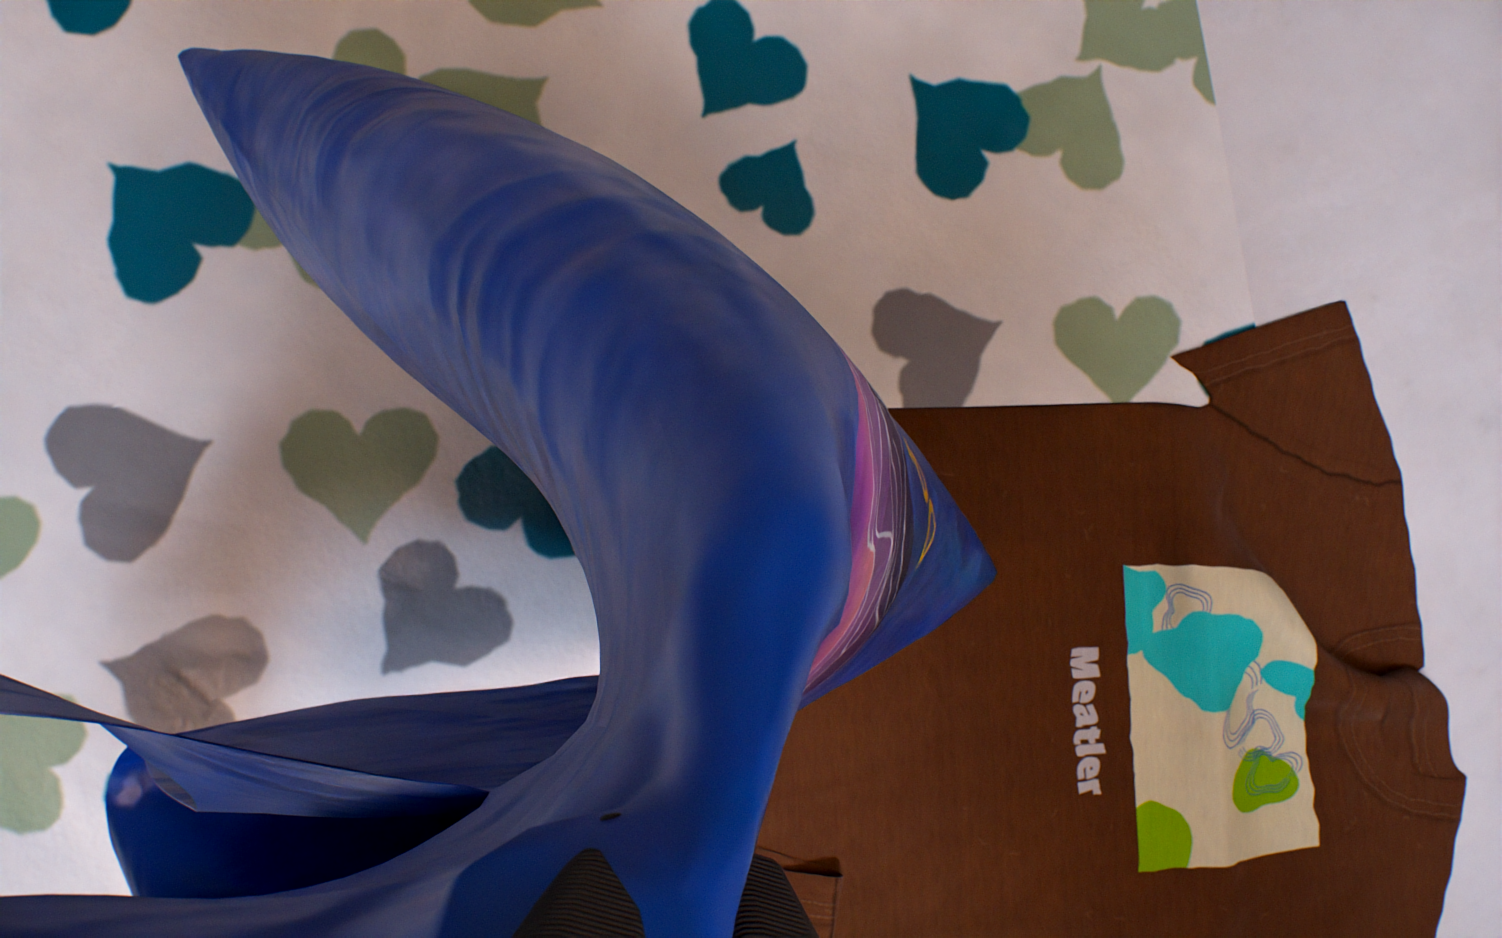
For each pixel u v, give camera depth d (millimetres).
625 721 91
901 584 306
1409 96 635
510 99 556
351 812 191
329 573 533
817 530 90
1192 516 584
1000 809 576
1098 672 587
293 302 536
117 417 522
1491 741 625
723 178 571
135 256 526
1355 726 603
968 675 577
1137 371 601
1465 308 634
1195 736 587
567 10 562
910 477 289
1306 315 616
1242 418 606
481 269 161
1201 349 604
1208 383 605
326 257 234
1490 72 644
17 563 512
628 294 133
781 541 88
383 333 216
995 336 590
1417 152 634
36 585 513
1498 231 640
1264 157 619
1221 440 604
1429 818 614
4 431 514
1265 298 615
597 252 147
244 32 538
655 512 104
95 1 528
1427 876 613
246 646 526
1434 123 637
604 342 128
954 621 577
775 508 91
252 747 304
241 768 159
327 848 351
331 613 532
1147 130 608
